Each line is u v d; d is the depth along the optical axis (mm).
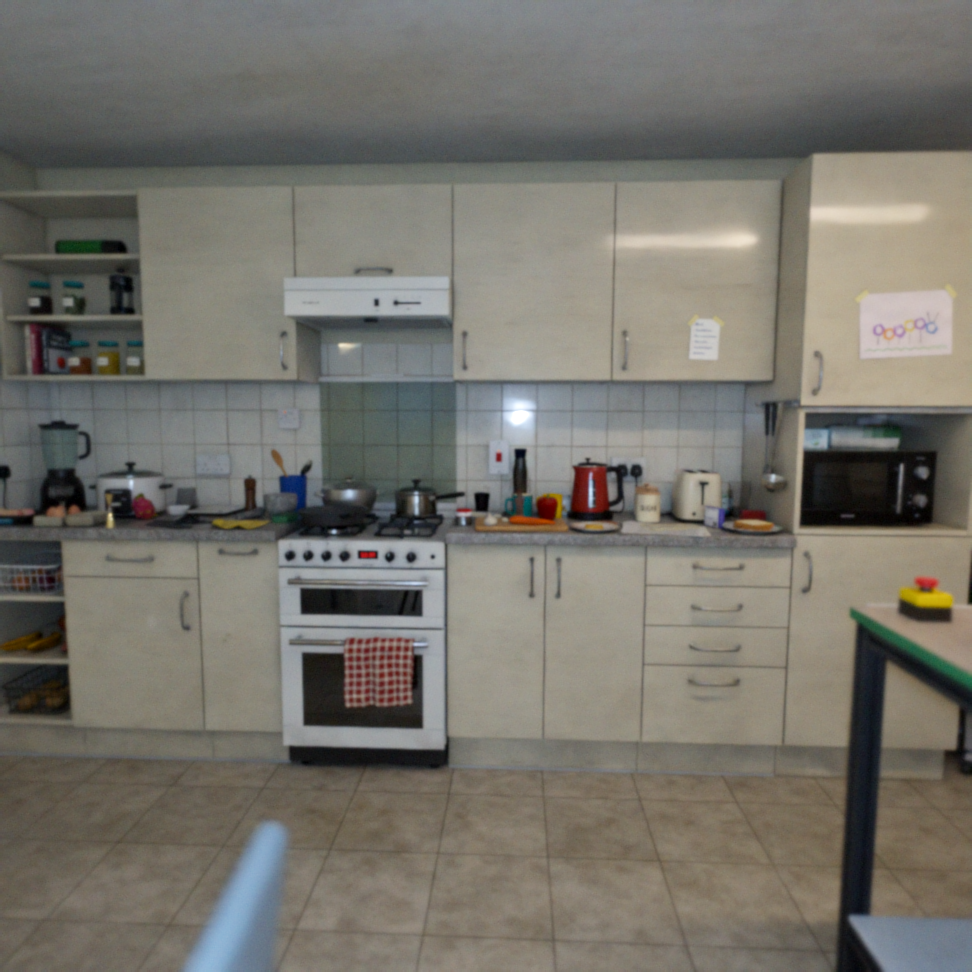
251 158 2817
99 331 2983
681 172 2819
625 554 2404
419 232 2571
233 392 2994
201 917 1803
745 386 2883
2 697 2726
